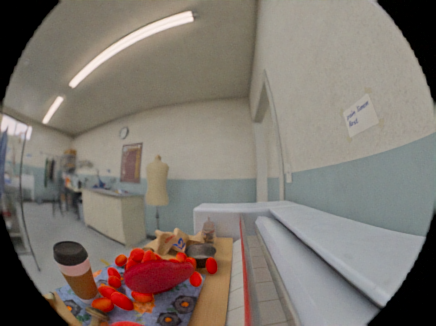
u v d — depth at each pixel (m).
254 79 1.461
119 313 0.055
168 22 0.746
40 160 1.466
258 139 1.840
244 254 0.171
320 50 0.247
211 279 0.202
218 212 0.462
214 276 0.213
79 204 1.680
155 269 0.104
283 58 0.545
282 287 0.100
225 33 0.974
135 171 2.208
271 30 0.560
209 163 2.040
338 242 0.112
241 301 0.124
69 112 1.695
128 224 1.590
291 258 0.141
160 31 0.859
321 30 0.191
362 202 0.174
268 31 0.612
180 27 0.859
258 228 0.341
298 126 0.545
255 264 0.221
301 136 0.525
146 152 2.248
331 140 0.315
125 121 2.500
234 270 0.230
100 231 1.500
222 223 0.452
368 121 0.154
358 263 0.051
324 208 0.340
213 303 0.130
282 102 0.707
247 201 1.856
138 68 1.322
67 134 2.677
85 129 2.776
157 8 0.573
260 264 0.217
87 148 2.645
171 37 0.968
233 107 2.161
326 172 0.347
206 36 1.011
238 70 1.552
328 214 0.242
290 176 0.661
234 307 0.115
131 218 1.688
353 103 0.193
